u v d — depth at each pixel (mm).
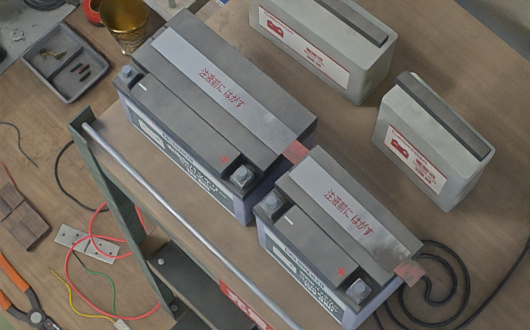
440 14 850
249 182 700
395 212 781
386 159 798
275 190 689
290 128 708
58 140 1620
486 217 778
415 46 838
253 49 837
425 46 837
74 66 1661
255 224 778
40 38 1670
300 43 795
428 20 847
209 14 1466
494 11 886
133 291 1522
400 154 768
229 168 703
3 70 1672
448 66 830
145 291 1521
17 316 1499
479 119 811
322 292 704
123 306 1512
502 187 788
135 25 1655
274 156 700
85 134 809
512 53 835
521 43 890
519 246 768
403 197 785
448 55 834
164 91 720
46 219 1567
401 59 833
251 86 721
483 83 824
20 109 1643
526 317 746
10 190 1566
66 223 1565
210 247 743
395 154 777
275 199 667
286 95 718
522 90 821
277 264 765
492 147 801
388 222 665
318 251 659
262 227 709
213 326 1123
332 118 812
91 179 1593
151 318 1505
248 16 850
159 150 803
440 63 831
